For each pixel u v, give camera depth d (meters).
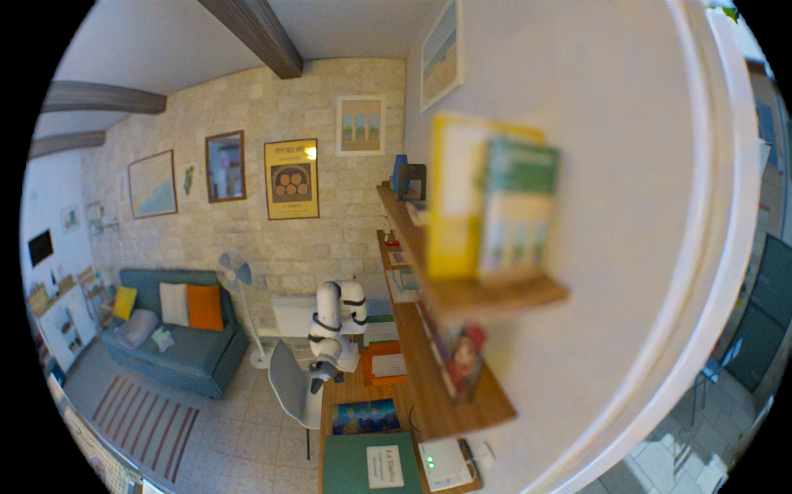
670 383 0.239
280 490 0.745
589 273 0.294
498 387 0.521
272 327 2.060
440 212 0.344
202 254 1.705
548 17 0.271
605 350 0.247
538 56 0.334
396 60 1.605
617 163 0.232
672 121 0.135
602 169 0.259
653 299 0.182
